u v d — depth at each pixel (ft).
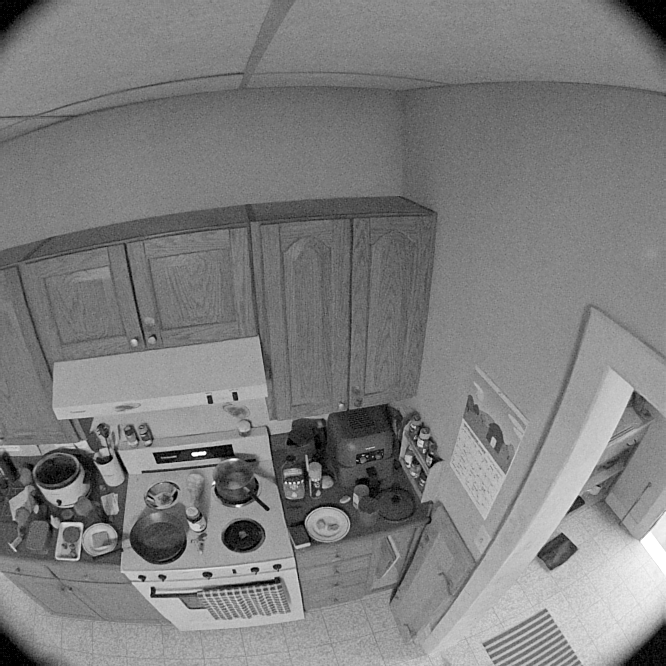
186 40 1.449
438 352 4.649
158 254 3.595
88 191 3.951
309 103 4.163
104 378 3.852
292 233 3.850
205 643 5.549
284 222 3.795
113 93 2.510
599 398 2.252
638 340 1.828
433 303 4.621
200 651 5.366
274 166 4.452
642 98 1.398
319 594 5.802
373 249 4.169
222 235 3.681
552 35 1.047
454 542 4.305
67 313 3.582
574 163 2.144
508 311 3.232
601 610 5.309
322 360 4.652
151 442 5.704
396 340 4.779
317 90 4.101
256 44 1.693
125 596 4.797
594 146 1.919
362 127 4.451
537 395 2.938
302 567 5.142
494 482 3.586
